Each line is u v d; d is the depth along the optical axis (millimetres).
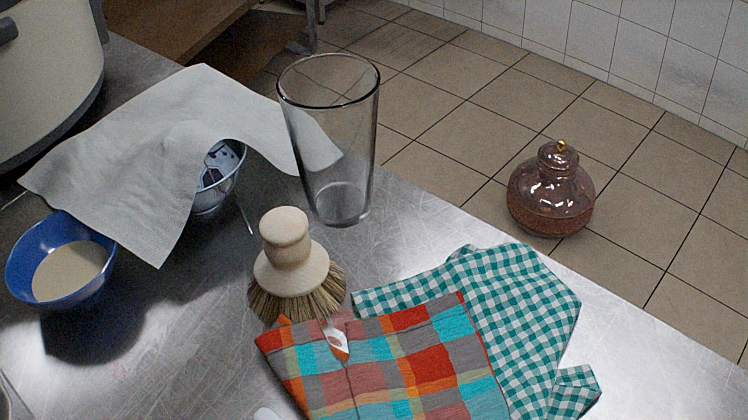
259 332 537
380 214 629
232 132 600
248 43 2323
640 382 496
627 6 2134
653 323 535
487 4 2552
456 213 628
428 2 2751
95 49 751
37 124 670
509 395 477
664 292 1701
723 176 2035
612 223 1883
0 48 584
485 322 525
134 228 558
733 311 1648
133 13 1975
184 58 1763
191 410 486
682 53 2097
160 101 774
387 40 2622
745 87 1996
